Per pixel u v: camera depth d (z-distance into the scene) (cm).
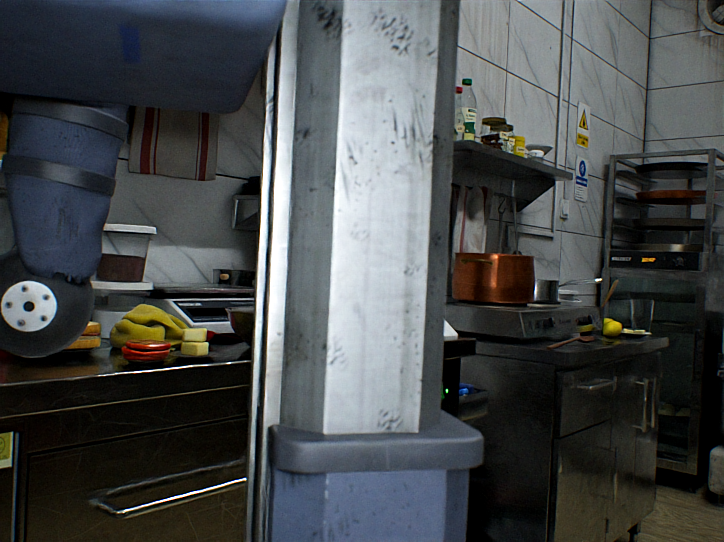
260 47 34.6
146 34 32.9
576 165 334.6
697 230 369.7
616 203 378.1
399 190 36.7
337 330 36.0
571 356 191.1
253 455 44.1
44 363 92.1
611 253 353.8
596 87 350.2
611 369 220.5
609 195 358.5
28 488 83.0
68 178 56.1
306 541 35.1
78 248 57.5
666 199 355.5
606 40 357.7
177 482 99.2
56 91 45.6
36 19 31.5
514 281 212.5
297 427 36.8
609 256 354.5
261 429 38.7
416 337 37.1
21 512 82.1
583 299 348.7
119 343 108.7
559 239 324.1
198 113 158.3
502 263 212.4
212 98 45.5
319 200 36.4
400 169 36.7
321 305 36.2
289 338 37.2
